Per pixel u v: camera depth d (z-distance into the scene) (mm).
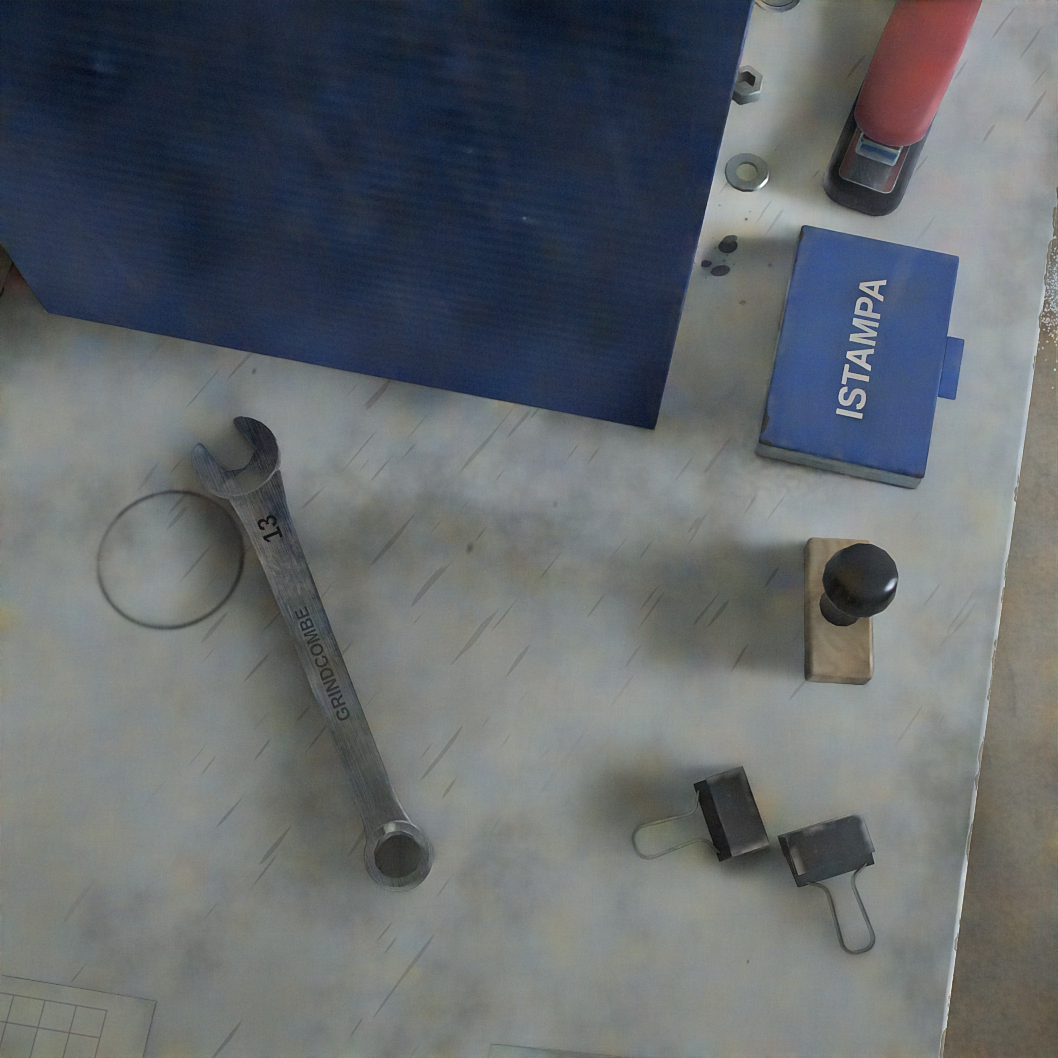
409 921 577
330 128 471
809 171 689
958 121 698
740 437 645
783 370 638
